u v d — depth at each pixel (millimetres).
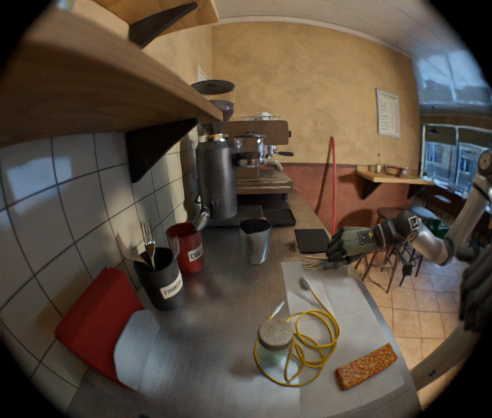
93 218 252
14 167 84
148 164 357
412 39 526
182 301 337
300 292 356
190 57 687
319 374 166
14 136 62
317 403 120
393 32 600
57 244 164
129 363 152
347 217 1480
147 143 341
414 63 874
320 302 313
